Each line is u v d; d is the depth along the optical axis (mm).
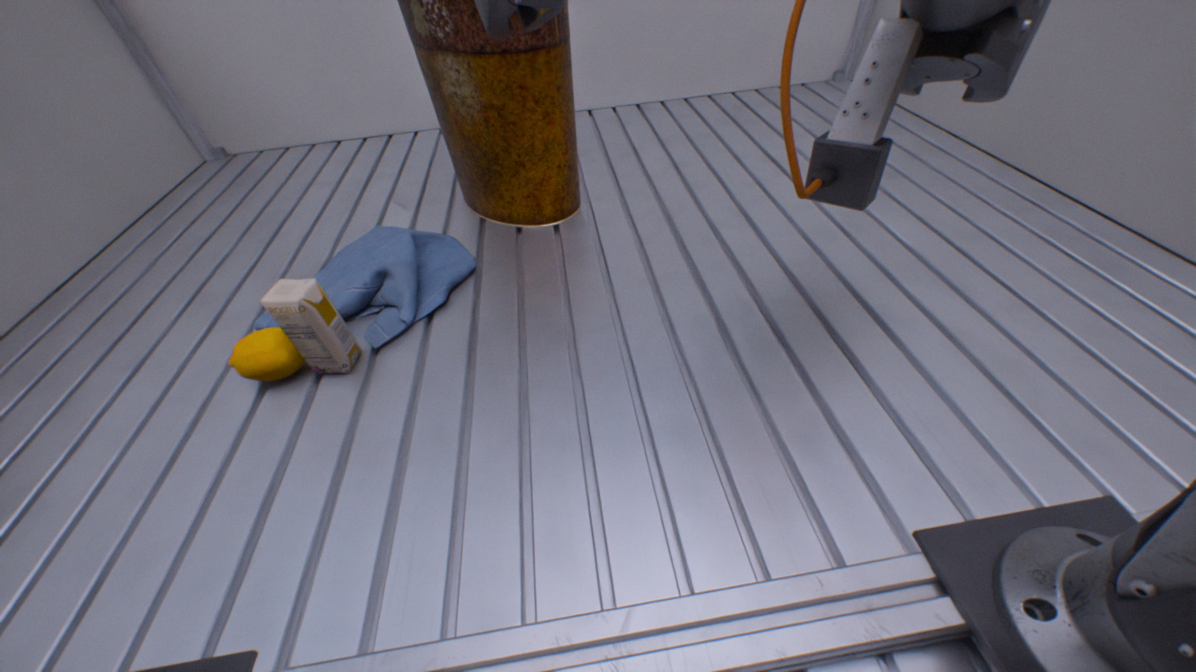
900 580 270
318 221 722
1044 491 341
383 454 405
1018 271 520
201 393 473
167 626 317
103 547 361
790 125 269
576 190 664
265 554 348
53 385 498
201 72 857
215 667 258
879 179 303
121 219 744
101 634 316
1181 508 185
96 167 716
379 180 816
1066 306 475
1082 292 488
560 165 611
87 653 309
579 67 941
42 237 627
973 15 248
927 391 412
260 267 638
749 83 1010
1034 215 597
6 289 578
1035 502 341
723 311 507
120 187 751
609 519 349
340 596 323
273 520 368
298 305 410
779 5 915
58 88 677
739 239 605
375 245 602
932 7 247
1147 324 450
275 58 858
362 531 356
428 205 735
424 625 306
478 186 649
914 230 591
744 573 315
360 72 893
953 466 360
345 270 595
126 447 435
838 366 440
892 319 480
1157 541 174
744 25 931
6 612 332
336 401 453
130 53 807
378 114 948
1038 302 482
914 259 549
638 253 599
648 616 266
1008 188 654
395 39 864
